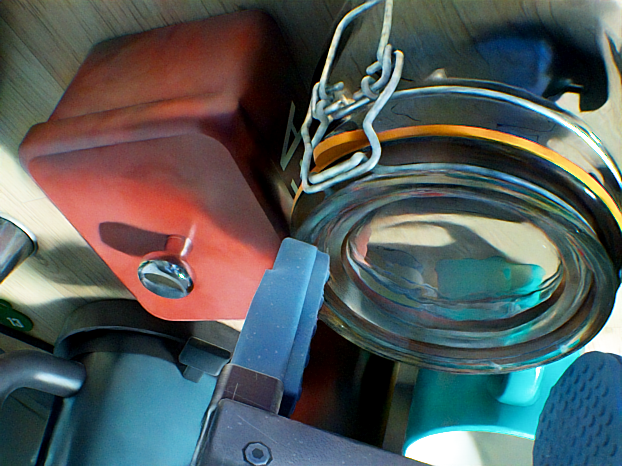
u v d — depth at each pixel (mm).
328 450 117
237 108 227
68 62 300
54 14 279
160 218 267
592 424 164
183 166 239
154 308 326
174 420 438
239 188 243
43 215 404
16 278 474
